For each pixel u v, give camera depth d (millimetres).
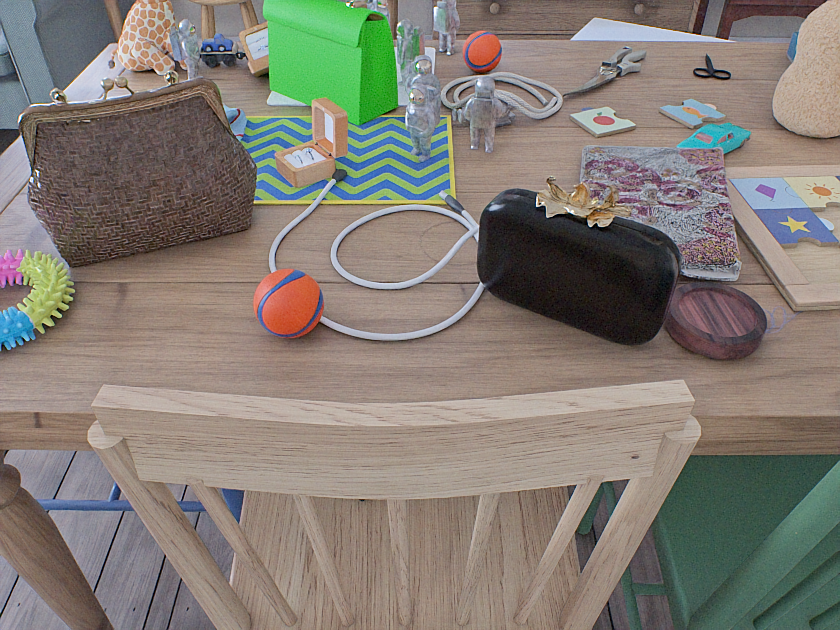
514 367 618
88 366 623
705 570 779
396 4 2830
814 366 615
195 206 722
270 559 795
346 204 827
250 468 443
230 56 1152
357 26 900
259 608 750
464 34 2520
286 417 410
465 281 713
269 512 843
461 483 446
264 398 421
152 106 681
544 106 1033
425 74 925
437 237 773
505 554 798
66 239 709
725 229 717
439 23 1153
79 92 1092
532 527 824
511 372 614
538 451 432
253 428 415
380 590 766
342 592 654
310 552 801
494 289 673
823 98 905
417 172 878
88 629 987
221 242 769
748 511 836
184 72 1149
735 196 813
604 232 576
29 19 2096
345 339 648
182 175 700
